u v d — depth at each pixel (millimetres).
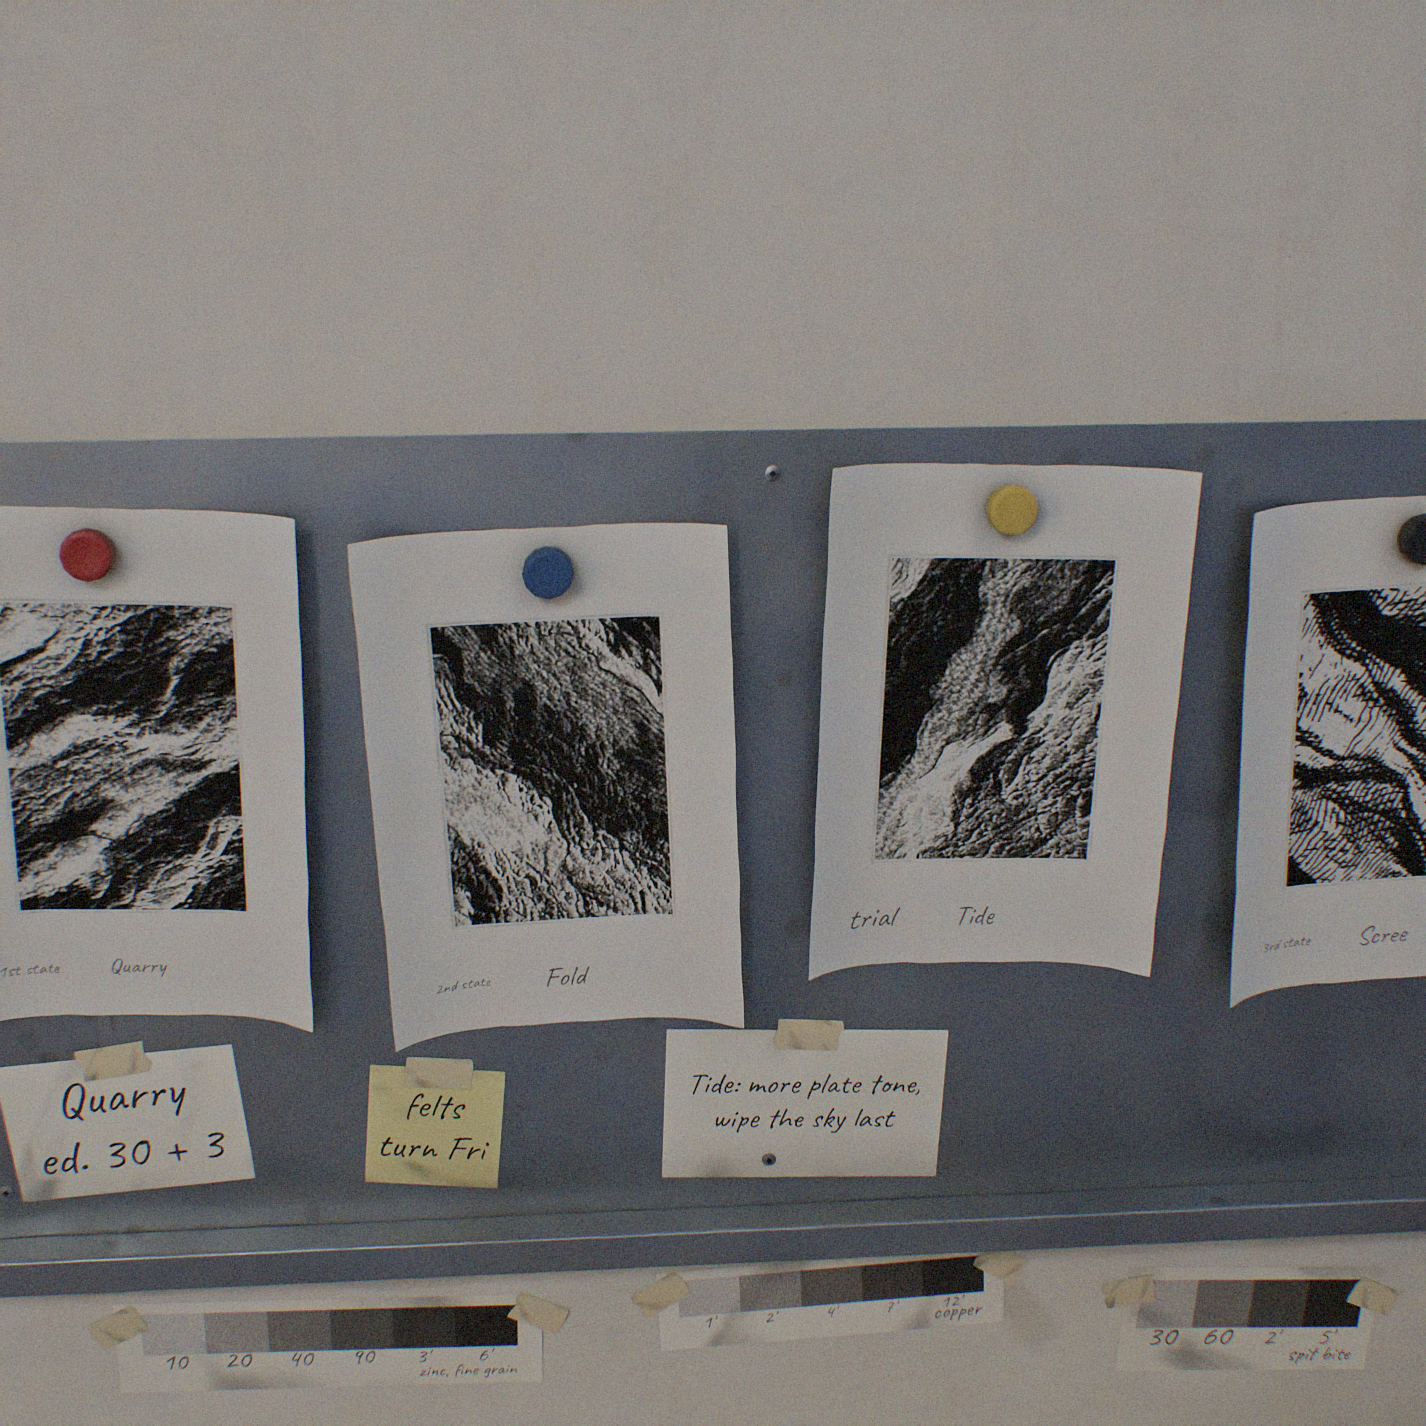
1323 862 976
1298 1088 1021
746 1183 1015
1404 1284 1084
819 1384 1077
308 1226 1001
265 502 875
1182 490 892
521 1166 1001
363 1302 1035
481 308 865
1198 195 872
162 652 893
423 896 937
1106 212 872
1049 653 927
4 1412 1042
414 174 843
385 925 927
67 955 940
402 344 868
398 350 868
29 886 926
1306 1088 1022
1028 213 869
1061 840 961
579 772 929
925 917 969
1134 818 948
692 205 857
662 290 868
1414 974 1002
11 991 940
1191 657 935
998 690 931
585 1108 993
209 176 837
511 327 869
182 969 948
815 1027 986
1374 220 882
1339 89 861
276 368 867
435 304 863
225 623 890
